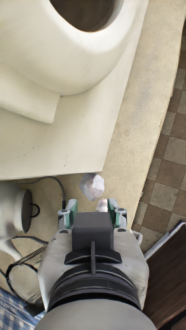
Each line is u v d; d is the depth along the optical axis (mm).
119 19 210
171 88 394
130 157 421
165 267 808
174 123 1230
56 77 133
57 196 480
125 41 228
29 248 508
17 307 528
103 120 338
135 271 132
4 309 549
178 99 1220
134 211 420
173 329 428
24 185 512
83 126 270
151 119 407
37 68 115
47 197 489
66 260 140
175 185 1229
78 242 146
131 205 421
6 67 102
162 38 394
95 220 160
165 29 390
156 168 1267
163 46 395
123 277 126
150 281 808
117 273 127
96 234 146
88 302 94
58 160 233
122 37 212
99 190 404
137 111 416
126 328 71
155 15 395
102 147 378
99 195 410
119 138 429
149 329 77
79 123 256
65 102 211
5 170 158
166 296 558
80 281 115
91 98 268
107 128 372
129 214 422
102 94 300
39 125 181
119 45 211
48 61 118
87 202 454
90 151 324
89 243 147
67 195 471
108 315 80
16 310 530
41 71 119
